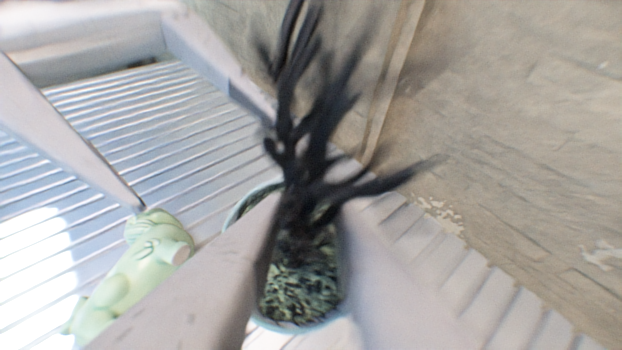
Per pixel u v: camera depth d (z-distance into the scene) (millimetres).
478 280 348
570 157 386
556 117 381
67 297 305
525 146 427
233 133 524
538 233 469
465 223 582
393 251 60
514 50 381
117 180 110
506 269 553
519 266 526
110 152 469
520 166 444
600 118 346
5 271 313
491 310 311
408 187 670
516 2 356
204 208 392
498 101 426
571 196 406
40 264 330
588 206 395
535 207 454
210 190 417
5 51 134
